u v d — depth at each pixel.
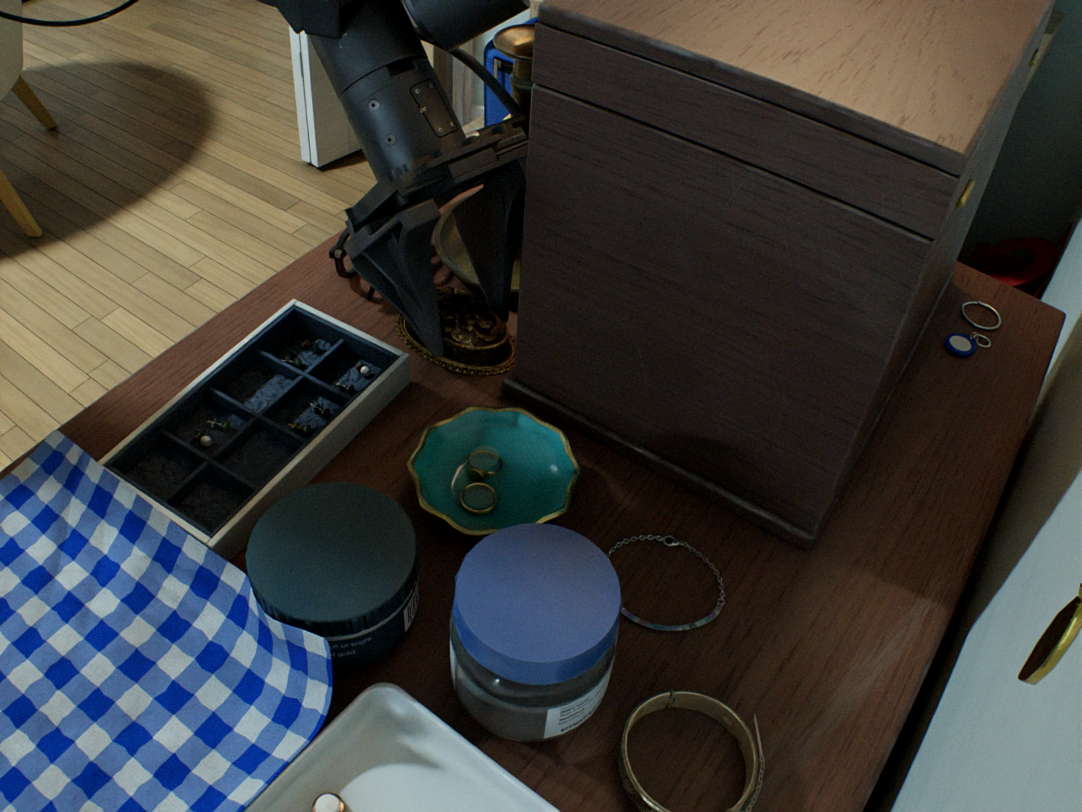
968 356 0.628
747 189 0.401
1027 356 0.633
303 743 0.396
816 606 0.481
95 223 2.109
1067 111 1.568
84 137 2.377
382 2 0.502
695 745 0.425
